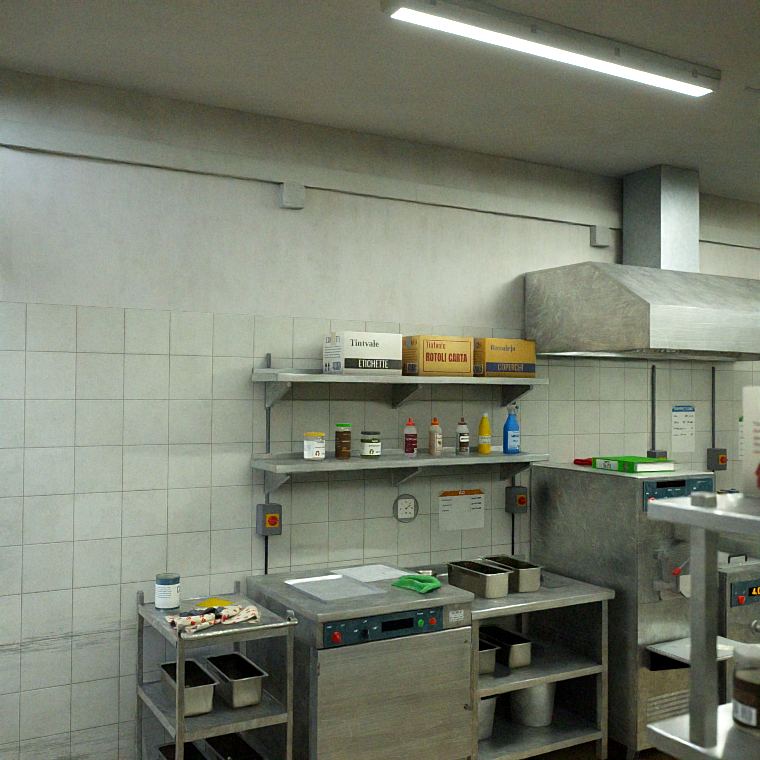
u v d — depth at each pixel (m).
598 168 5.018
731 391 5.716
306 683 3.398
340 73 3.547
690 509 1.272
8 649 3.494
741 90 3.707
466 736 3.665
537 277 4.736
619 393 5.208
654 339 4.037
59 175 3.627
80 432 3.645
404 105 3.938
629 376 5.251
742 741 1.278
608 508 4.307
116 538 3.714
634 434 5.266
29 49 3.323
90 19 3.048
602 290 4.300
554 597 4.039
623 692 4.198
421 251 4.526
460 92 3.761
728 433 5.696
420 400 4.496
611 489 4.291
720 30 3.096
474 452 4.604
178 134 3.884
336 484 4.246
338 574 3.947
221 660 3.712
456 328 4.616
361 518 4.313
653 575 4.182
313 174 4.170
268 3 2.909
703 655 1.253
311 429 4.182
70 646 3.614
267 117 4.101
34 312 3.560
